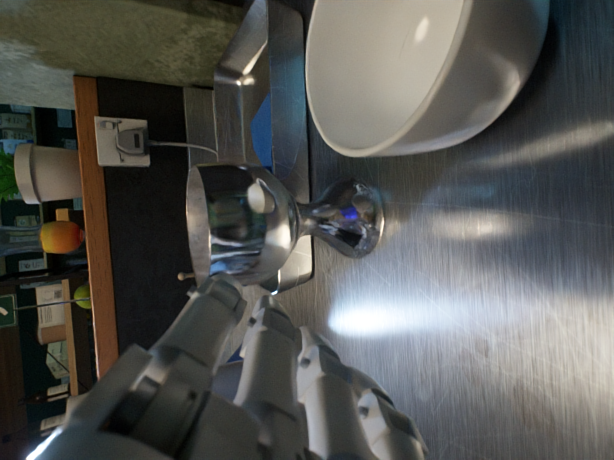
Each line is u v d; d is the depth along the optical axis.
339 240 0.246
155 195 0.639
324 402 0.077
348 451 0.062
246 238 0.181
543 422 0.151
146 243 0.630
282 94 0.304
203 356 0.059
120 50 0.520
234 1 0.467
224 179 0.185
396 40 0.191
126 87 0.618
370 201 0.234
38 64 0.545
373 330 0.258
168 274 0.648
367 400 0.094
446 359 0.197
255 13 0.334
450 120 0.123
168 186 0.651
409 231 0.217
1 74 0.569
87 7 0.417
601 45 0.123
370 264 0.256
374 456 0.065
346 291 0.288
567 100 0.134
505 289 0.162
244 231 0.180
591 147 0.128
